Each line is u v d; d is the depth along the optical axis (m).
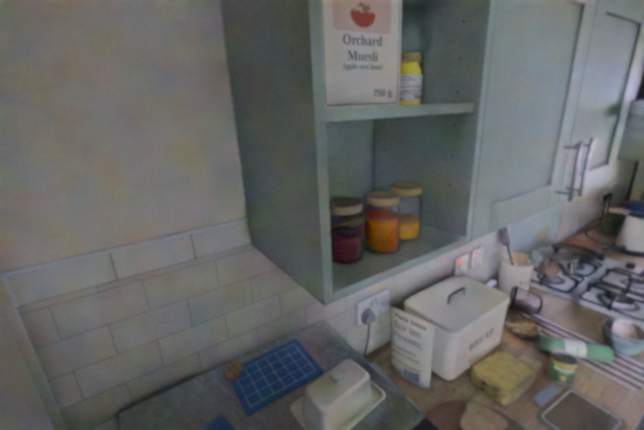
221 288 0.738
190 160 0.642
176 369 0.723
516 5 0.586
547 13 0.666
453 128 0.653
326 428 0.529
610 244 1.853
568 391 0.917
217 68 0.630
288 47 0.422
